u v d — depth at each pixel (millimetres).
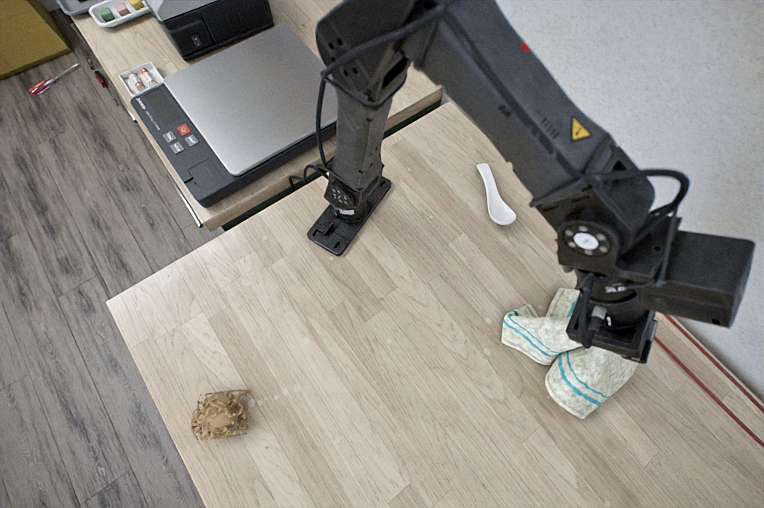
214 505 484
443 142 725
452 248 638
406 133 730
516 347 572
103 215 1628
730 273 255
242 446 512
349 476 502
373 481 501
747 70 373
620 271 283
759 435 540
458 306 599
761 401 559
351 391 544
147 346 558
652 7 408
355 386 547
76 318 1453
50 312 1459
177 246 1584
